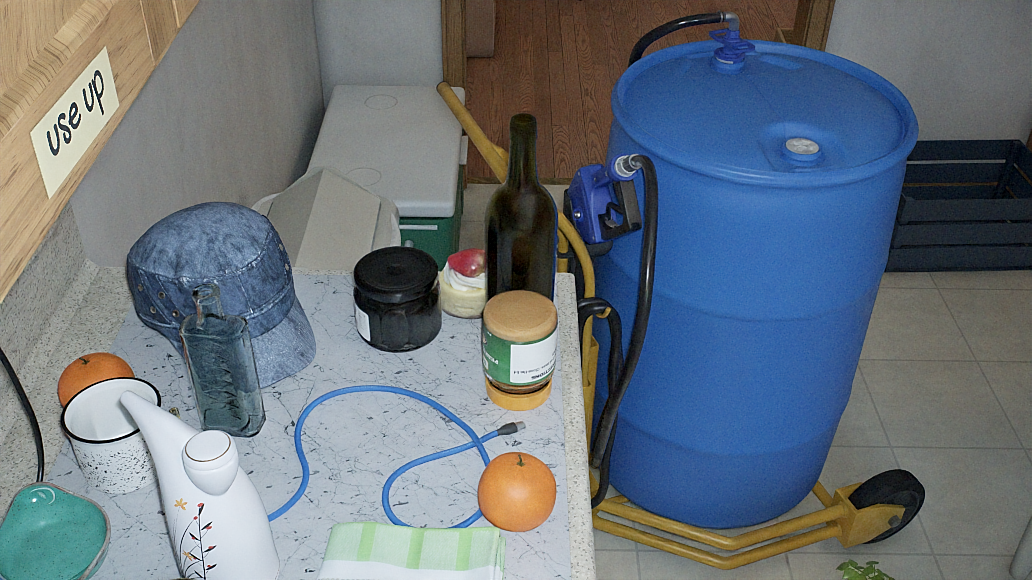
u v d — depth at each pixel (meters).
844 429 2.382
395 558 0.923
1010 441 2.358
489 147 1.589
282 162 2.488
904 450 2.331
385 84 2.992
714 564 1.988
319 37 2.905
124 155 1.468
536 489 0.933
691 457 1.888
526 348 1.040
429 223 2.440
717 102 1.690
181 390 1.118
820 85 1.749
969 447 2.341
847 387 1.904
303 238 1.883
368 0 2.838
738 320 1.680
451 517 0.982
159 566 0.932
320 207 1.983
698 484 1.929
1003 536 2.137
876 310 2.742
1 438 1.056
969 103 3.019
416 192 2.436
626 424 1.939
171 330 1.123
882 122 1.663
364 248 1.975
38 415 1.087
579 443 1.064
